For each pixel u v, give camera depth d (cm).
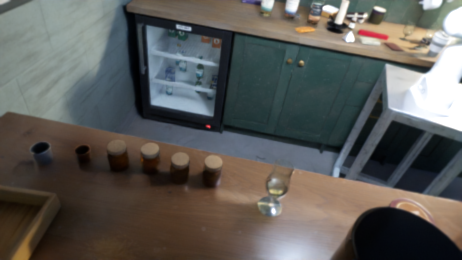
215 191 75.5
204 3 193.4
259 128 222.4
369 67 179.9
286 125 216.8
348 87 190.3
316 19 182.1
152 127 229.6
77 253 59.5
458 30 110.7
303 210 74.5
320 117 208.9
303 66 186.0
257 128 222.7
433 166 227.5
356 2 208.6
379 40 182.3
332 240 69.1
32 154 72.2
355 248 41.3
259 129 223.0
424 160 217.7
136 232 64.5
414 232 44.5
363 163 143.1
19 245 54.2
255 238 67.0
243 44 182.9
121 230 64.4
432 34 204.4
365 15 199.0
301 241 67.8
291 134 221.4
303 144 233.5
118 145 73.7
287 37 171.9
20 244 54.4
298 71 188.6
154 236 64.3
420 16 208.1
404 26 210.2
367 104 168.7
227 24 172.5
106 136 85.5
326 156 229.6
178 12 175.3
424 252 42.1
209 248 63.8
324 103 201.3
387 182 196.4
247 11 192.2
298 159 223.1
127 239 63.0
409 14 208.2
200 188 75.7
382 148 217.5
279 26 178.8
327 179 83.7
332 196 79.2
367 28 196.7
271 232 68.6
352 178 151.0
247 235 67.3
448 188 219.8
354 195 80.4
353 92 191.9
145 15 179.1
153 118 232.2
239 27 172.5
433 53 170.8
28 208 64.4
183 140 222.9
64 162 76.5
